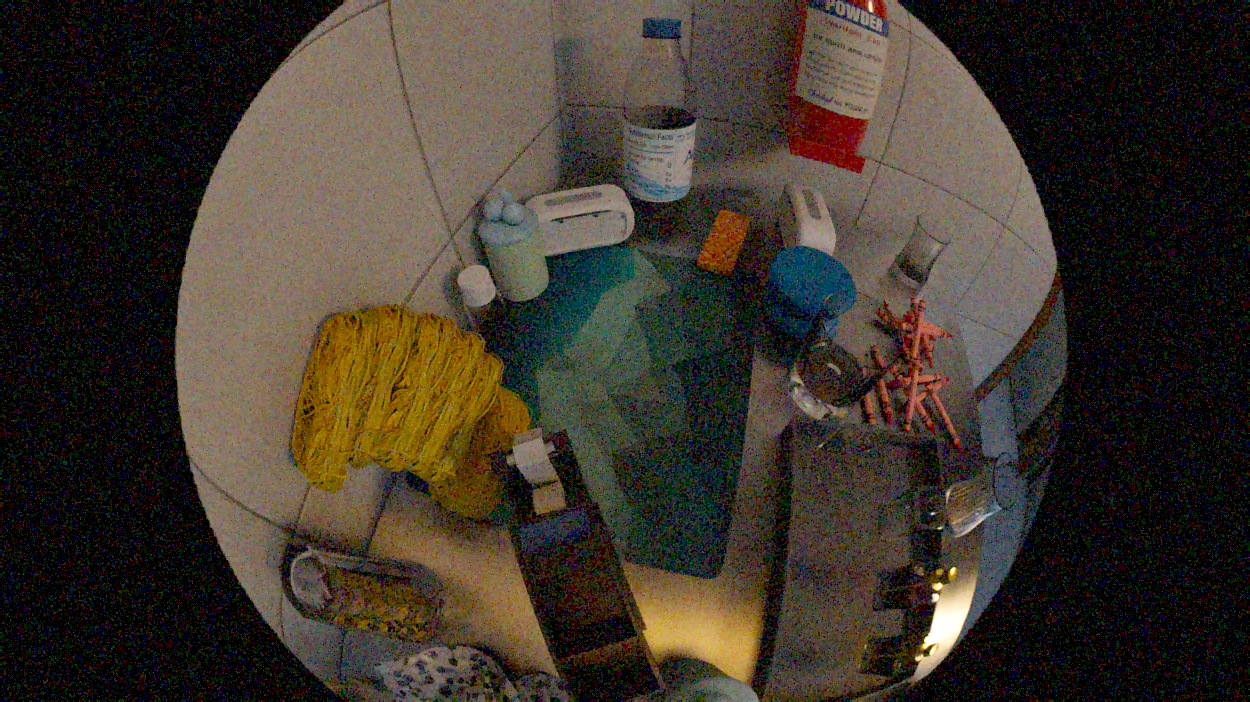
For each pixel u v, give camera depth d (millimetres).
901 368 386
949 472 311
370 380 217
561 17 413
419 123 261
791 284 376
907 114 383
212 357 126
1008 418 1243
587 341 408
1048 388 924
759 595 270
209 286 115
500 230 368
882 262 484
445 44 245
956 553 259
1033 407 1062
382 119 220
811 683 214
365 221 241
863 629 235
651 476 330
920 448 327
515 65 363
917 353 387
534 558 209
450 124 300
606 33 427
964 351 397
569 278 459
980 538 260
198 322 109
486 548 295
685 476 329
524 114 423
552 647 169
